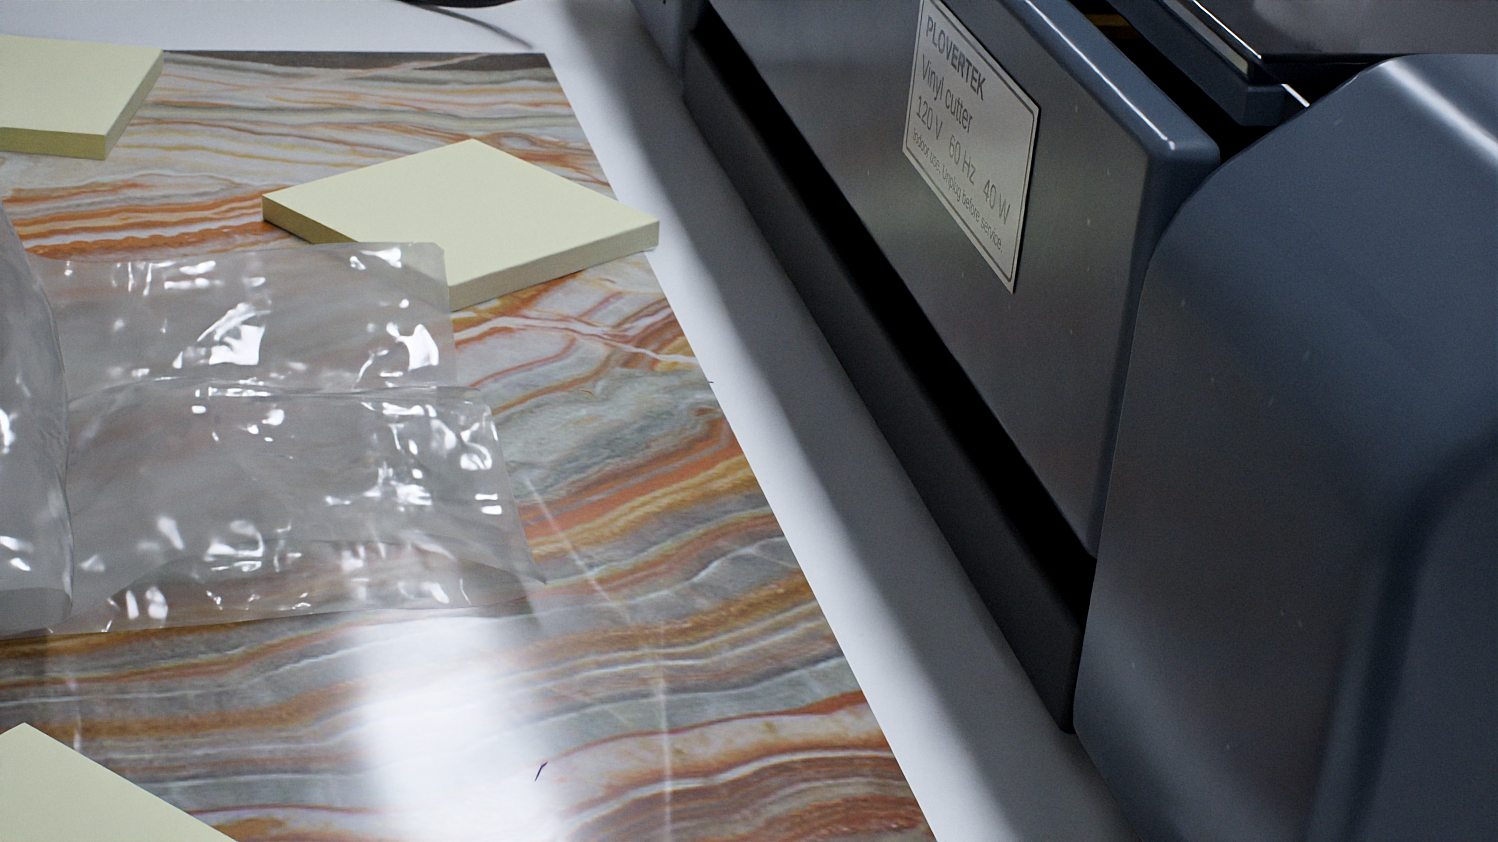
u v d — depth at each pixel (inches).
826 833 20.28
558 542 23.83
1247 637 17.79
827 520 24.73
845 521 24.74
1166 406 18.99
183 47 34.36
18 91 31.53
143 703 21.01
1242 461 17.81
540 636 22.41
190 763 20.35
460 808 20.15
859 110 26.20
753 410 26.60
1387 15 20.32
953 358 25.23
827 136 27.28
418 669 21.79
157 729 20.71
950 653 22.84
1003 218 22.31
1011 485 23.06
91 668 21.38
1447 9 20.60
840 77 26.79
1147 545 19.38
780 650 22.55
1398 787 16.78
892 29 25.13
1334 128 18.71
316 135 31.94
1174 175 19.37
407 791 20.28
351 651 21.94
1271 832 17.51
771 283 29.38
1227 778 18.15
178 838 18.99
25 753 19.73
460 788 20.38
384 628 22.30
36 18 34.84
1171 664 19.01
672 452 25.55
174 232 29.07
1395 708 16.50
